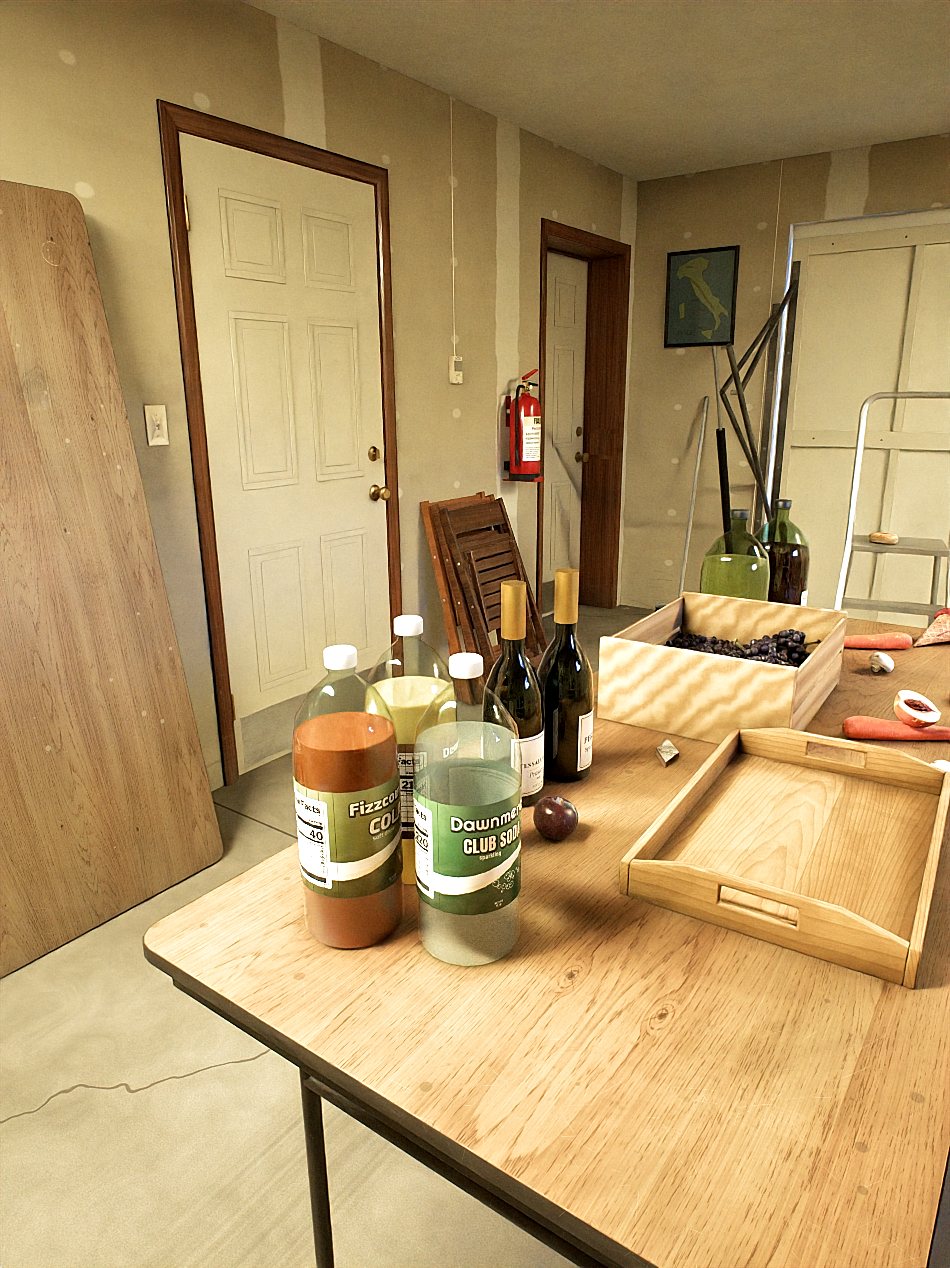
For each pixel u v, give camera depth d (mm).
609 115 3487
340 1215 1353
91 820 2090
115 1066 1660
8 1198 1382
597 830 1099
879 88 3178
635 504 5056
